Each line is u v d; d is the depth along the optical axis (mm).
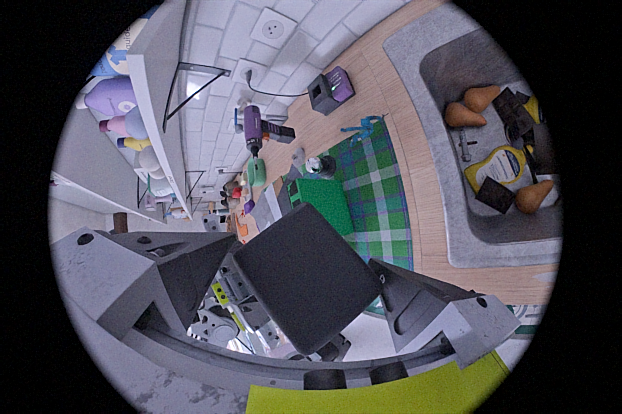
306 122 473
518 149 158
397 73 229
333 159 399
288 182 589
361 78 295
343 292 73
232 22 183
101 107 153
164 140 253
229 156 849
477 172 258
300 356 370
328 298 72
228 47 244
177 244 50
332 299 72
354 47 282
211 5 130
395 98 249
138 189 674
